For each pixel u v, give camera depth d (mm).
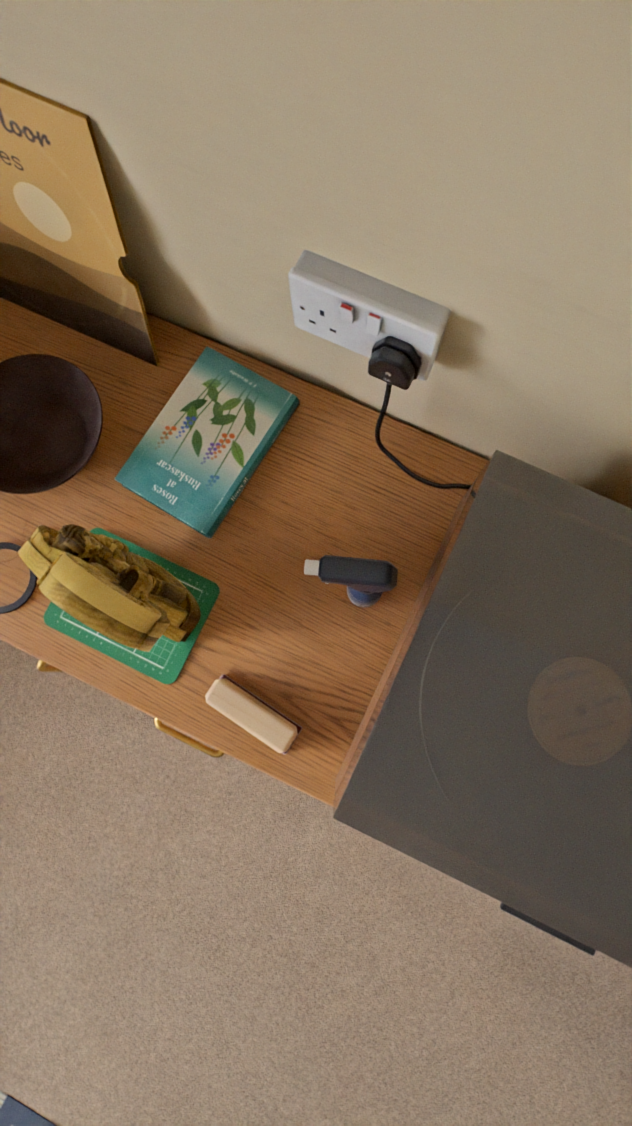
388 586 603
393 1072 1270
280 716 692
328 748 702
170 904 1335
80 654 725
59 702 1419
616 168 343
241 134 446
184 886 1342
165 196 559
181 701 713
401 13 318
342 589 736
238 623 730
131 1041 1287
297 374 794
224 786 1380
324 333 601
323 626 728
